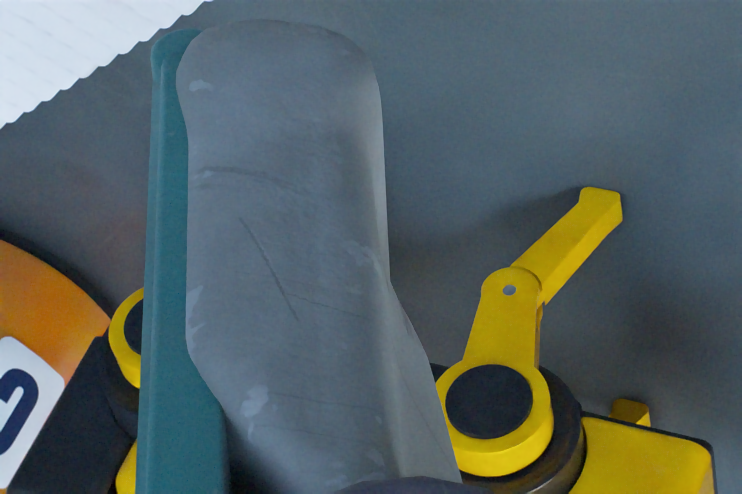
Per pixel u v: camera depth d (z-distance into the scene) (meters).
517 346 0.378
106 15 0.207
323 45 0.125
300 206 0.113
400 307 0.117
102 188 0.467
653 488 0.372
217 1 0.400
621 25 0.362
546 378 0.381
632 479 0.373
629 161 0.389
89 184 0.467
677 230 0.399
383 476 0.098
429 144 0.408
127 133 0.446
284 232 0.111
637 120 0.379
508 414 0.368
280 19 0.396
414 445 0.106
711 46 0.357
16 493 0.399
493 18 0.373
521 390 0.370
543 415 0.367
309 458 0.098
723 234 0.395
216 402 0.101
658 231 0.402
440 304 0.450
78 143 0.456
